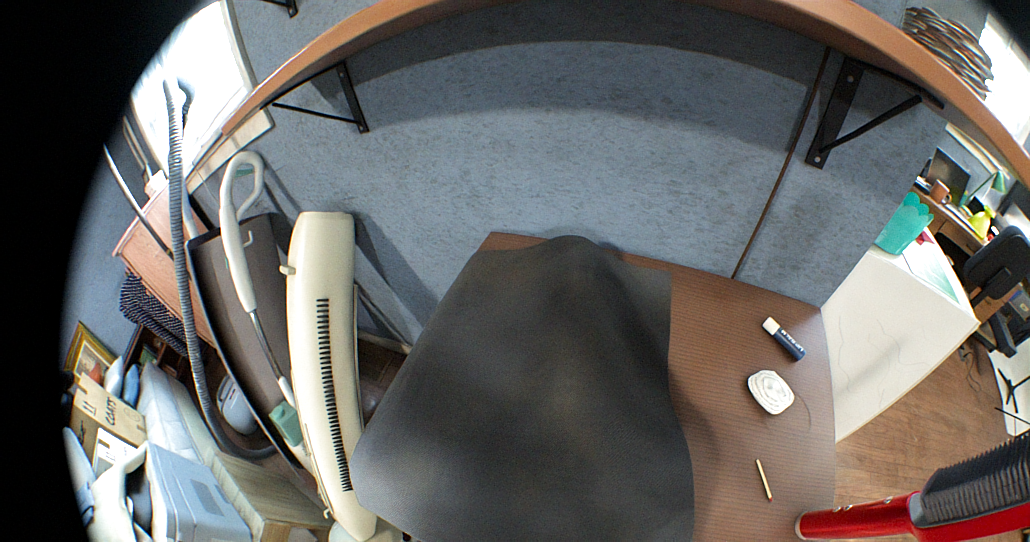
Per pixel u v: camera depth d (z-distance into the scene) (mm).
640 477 232
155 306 500
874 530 144
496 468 276
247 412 783
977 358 1190
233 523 365
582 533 247
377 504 263
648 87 228
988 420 945
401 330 974
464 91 259
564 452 271
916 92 68
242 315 464
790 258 352
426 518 250
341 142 327
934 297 392
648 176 323
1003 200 598
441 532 246
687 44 177
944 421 982
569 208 396
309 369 461
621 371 270
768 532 245
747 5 82
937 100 57
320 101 249
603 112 265
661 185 329
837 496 878
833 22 51
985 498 59
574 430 269
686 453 247
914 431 975
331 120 285
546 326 324
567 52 209
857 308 506
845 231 282
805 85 169
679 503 229
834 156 216
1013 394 955
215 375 1075
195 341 347
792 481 268
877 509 148
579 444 263
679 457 243
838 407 766
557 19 176
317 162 364
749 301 381
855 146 194
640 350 311
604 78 229
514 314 348
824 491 260
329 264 438
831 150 212
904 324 476
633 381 270
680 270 404
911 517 113
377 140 327
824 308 541
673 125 259
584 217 404
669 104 239
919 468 884
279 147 320
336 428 538
